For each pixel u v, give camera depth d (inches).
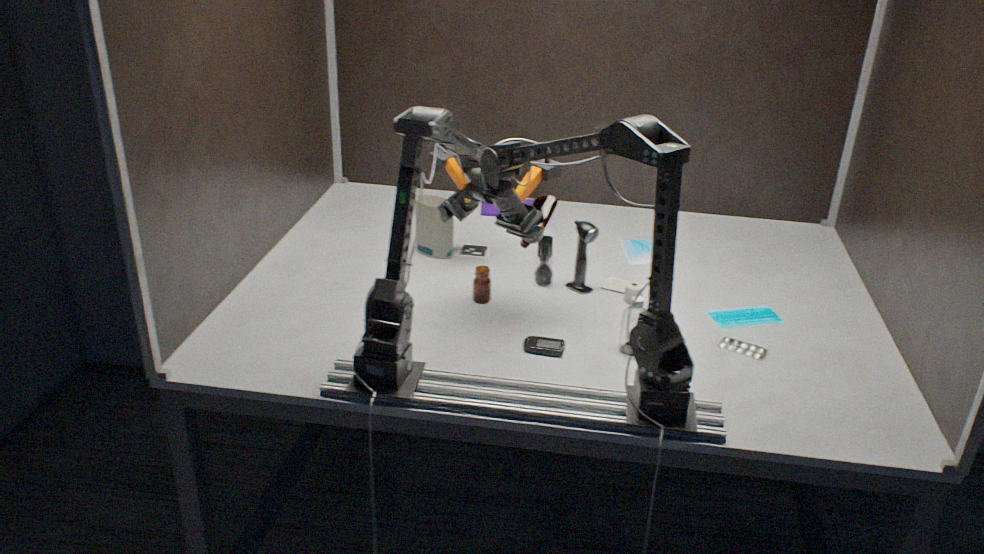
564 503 109.89
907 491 64.16
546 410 66.23
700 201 106.24
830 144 100.69
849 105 98.32
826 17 94.36
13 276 116.36
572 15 98.21
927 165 75.69
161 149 67.62
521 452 118.95
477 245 95.47
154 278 68.57
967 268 65.33
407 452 117.96
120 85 61.13
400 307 66.25
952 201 69.43
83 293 129.14
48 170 120.09
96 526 102.92
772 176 103.46
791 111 99.59
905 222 79.80
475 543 102.89
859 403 70.15
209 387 68.87
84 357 134.81
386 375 66.99
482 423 66.54
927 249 73.75
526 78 102.34
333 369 71.62
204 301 77.77
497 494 110.94
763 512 109.84
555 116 103.96
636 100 101.63
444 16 100.37
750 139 101.79
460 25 100.58
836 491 114.12
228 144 79.38
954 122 70.62
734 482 114.96
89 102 114.56
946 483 63.33
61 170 119.84
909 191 79.56
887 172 86.40
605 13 97.58
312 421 69.44
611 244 97.19
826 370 74.57
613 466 116.99
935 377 69.32
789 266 93.74
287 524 104.52
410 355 69.07
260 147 86.70
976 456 122.22
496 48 101.21
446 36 101.42
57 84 113.90
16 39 111.64
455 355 74.38
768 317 82.83
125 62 61.46
